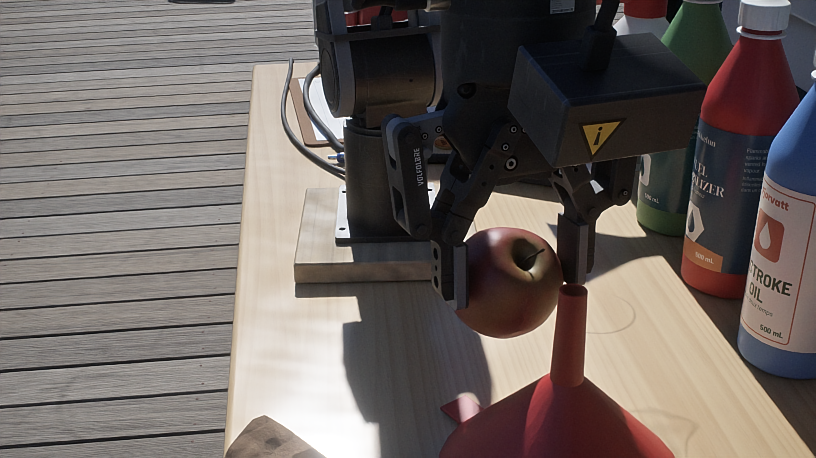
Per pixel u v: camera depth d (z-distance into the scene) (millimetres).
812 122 529
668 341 630
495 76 439
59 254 2749
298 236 739
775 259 562
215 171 3285
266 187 866
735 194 639
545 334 640
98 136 3615
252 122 1021
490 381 593
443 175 495
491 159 466
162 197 3098
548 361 612
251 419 562
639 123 383
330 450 536
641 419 557
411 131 451
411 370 605
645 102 376
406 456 531
